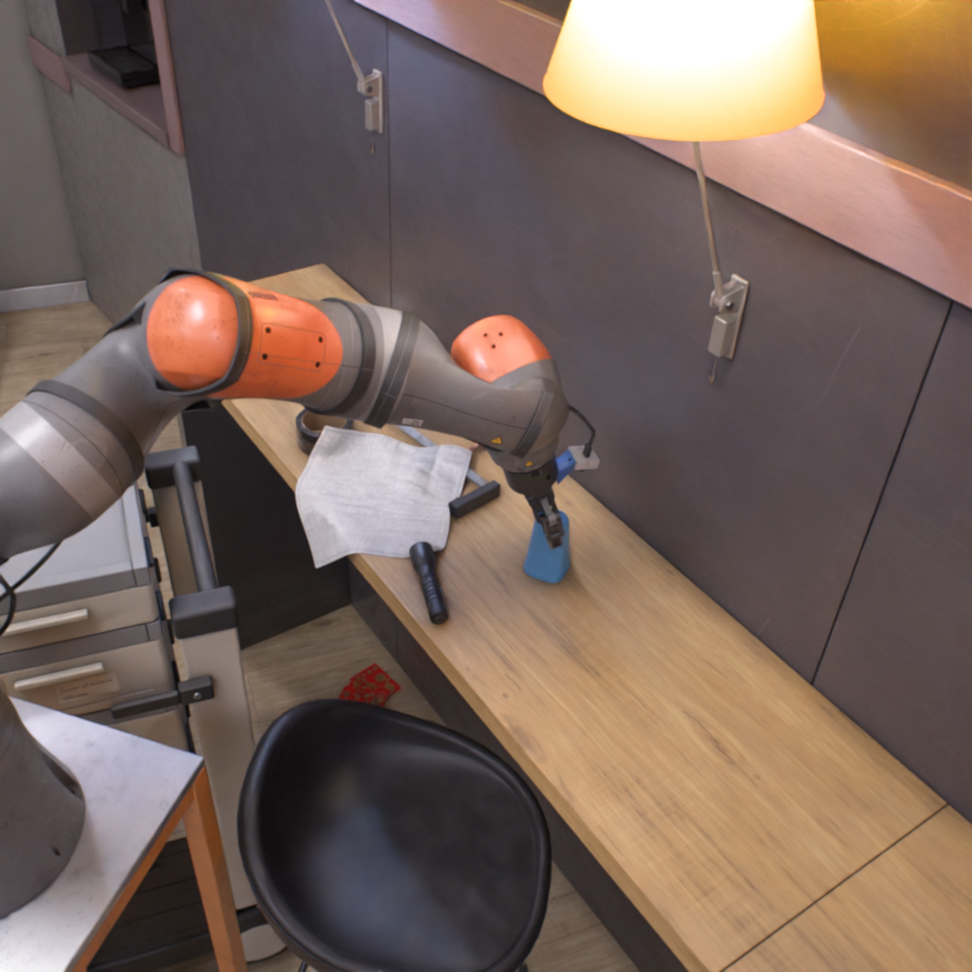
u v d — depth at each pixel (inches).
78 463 39.20
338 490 67.22
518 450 50.05
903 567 48.00
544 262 63.95
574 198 59.40
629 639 58.05
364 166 79.72
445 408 47.47
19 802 44.03
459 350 50.52
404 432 72.58
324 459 69.49
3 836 43.60
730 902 45.93
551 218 61.87
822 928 45.15
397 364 45.58
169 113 112.18
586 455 56.66
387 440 70.02
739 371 52.79
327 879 61.20
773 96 37.11
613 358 61.29
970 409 42.31
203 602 59.57
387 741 67.17
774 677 56.27
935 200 39.78
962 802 49.73
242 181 102.40
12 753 43.18
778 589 55.77
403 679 109.16
